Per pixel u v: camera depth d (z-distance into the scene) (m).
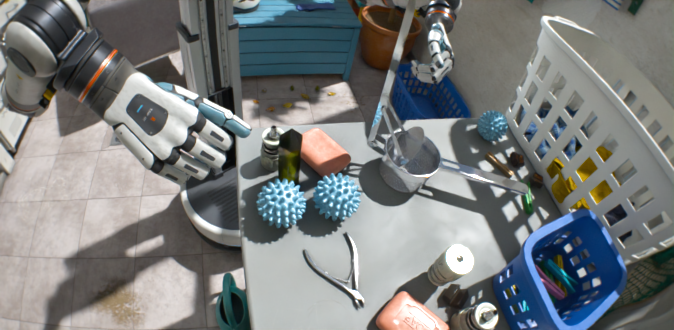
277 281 0.375
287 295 0.365
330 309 0.363
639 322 0.343
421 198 0.504
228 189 1.196
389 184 0.504
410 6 0.311
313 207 0.458
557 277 0.406
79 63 0.192
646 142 0.323
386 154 0.481
